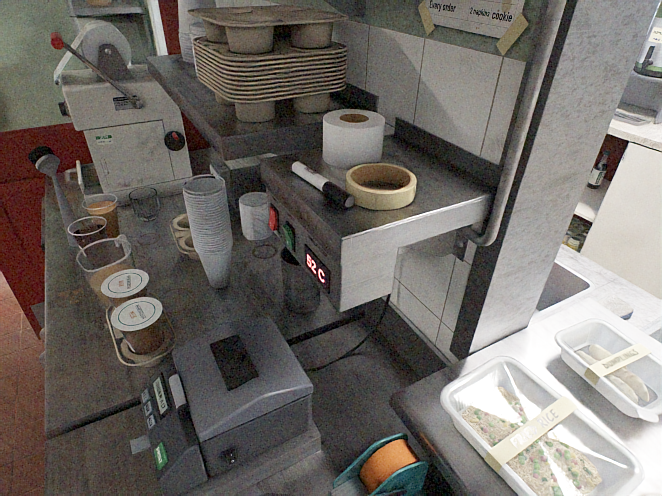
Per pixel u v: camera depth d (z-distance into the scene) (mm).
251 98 671
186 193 932
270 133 701
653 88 2284
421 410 644
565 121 525
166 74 997
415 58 661
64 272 1144
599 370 654
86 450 739
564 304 1076
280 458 692
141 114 1351
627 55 516
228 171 1360
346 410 813
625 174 2076
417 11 630
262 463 680
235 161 1402
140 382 857
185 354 701
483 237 603
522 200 569
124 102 1309
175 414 641
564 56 463
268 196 676
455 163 636
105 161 1371
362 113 641
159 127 1397
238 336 708
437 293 772
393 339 935
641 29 503
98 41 1255
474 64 565
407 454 601
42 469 1600
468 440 599
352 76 829
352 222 499
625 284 1144
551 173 570
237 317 1015
